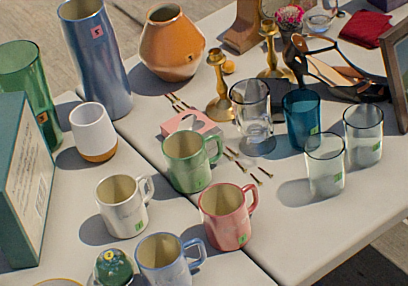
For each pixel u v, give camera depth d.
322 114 1.598
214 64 1.555
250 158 1.540
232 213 1.317
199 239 1.311
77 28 1.521
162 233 1.310
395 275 2.179
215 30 1.868
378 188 1.432
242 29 1.780
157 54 1.670
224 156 1.555
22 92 1.474
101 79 1.605
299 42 1.773
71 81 3.060
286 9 1.728
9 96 1.471
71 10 1.587
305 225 1.397
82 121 1.599
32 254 1.401
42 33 3.336
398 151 1.491
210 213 1.402
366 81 1.582
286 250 1.363
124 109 1.679
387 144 1.508
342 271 2.217
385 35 1.414
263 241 1.386
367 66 1.685
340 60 1.714
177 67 1.678
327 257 1.342
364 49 1.728
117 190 1.456
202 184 1.486
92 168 1.590
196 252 1.391
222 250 1.379
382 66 1.677
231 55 1.788
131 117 1.686
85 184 1.560
